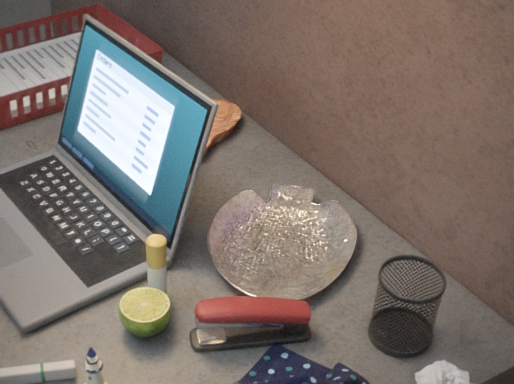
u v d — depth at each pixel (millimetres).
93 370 872
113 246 1093
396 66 1082
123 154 1141
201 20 1469
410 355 976
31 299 1001
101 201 1174
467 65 975
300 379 874
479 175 1015
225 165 1295
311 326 1016
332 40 1177
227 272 1071
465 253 1080
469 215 1052
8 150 1296
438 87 1028
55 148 1308
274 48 1306
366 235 1171
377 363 970
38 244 1088
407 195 1145
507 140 958
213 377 939
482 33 938
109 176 1171
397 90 1095
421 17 1014
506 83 932
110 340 976
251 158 1315
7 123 1343
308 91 1265
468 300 1069
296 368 956
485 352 992
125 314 955
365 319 1031
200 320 945
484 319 1040
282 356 971
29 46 1554
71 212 1147
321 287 1053
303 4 1207
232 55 1418
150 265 996
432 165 1083
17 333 974
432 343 1001
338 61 1181
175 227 1068
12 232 1104
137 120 1112
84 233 1111
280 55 1298
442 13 982
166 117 1065
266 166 1299
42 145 1313
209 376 940
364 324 1024
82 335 980
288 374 948
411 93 1074
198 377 938
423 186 1111
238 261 1105
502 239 1015
